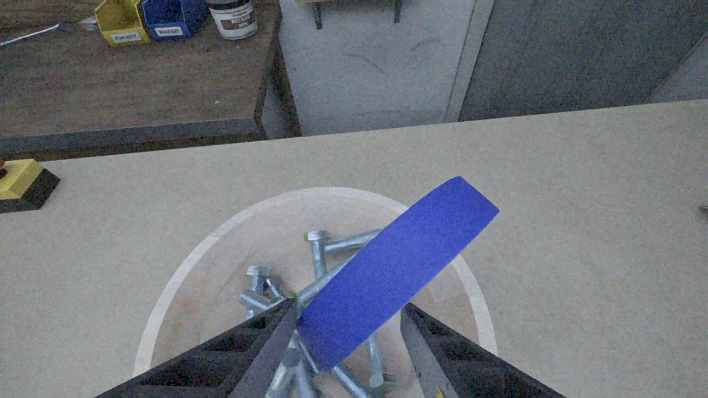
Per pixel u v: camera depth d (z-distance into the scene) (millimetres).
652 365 295
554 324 323
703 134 494
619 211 409
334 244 324
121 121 577
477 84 1229
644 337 311
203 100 609
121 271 391
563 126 524
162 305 256
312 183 471
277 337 94
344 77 1161
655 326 317
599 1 999
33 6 881
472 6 983
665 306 329
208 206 453
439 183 457
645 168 454
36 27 912
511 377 72
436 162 485
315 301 111
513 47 1110
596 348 307
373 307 100
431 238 103
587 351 306
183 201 462
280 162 505
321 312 110
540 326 323
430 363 80
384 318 98
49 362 326
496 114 1363
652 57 1183
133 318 352
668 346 305
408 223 105
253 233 316
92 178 504
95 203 469
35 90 670
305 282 347
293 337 255
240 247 310
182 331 257
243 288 313
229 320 296
